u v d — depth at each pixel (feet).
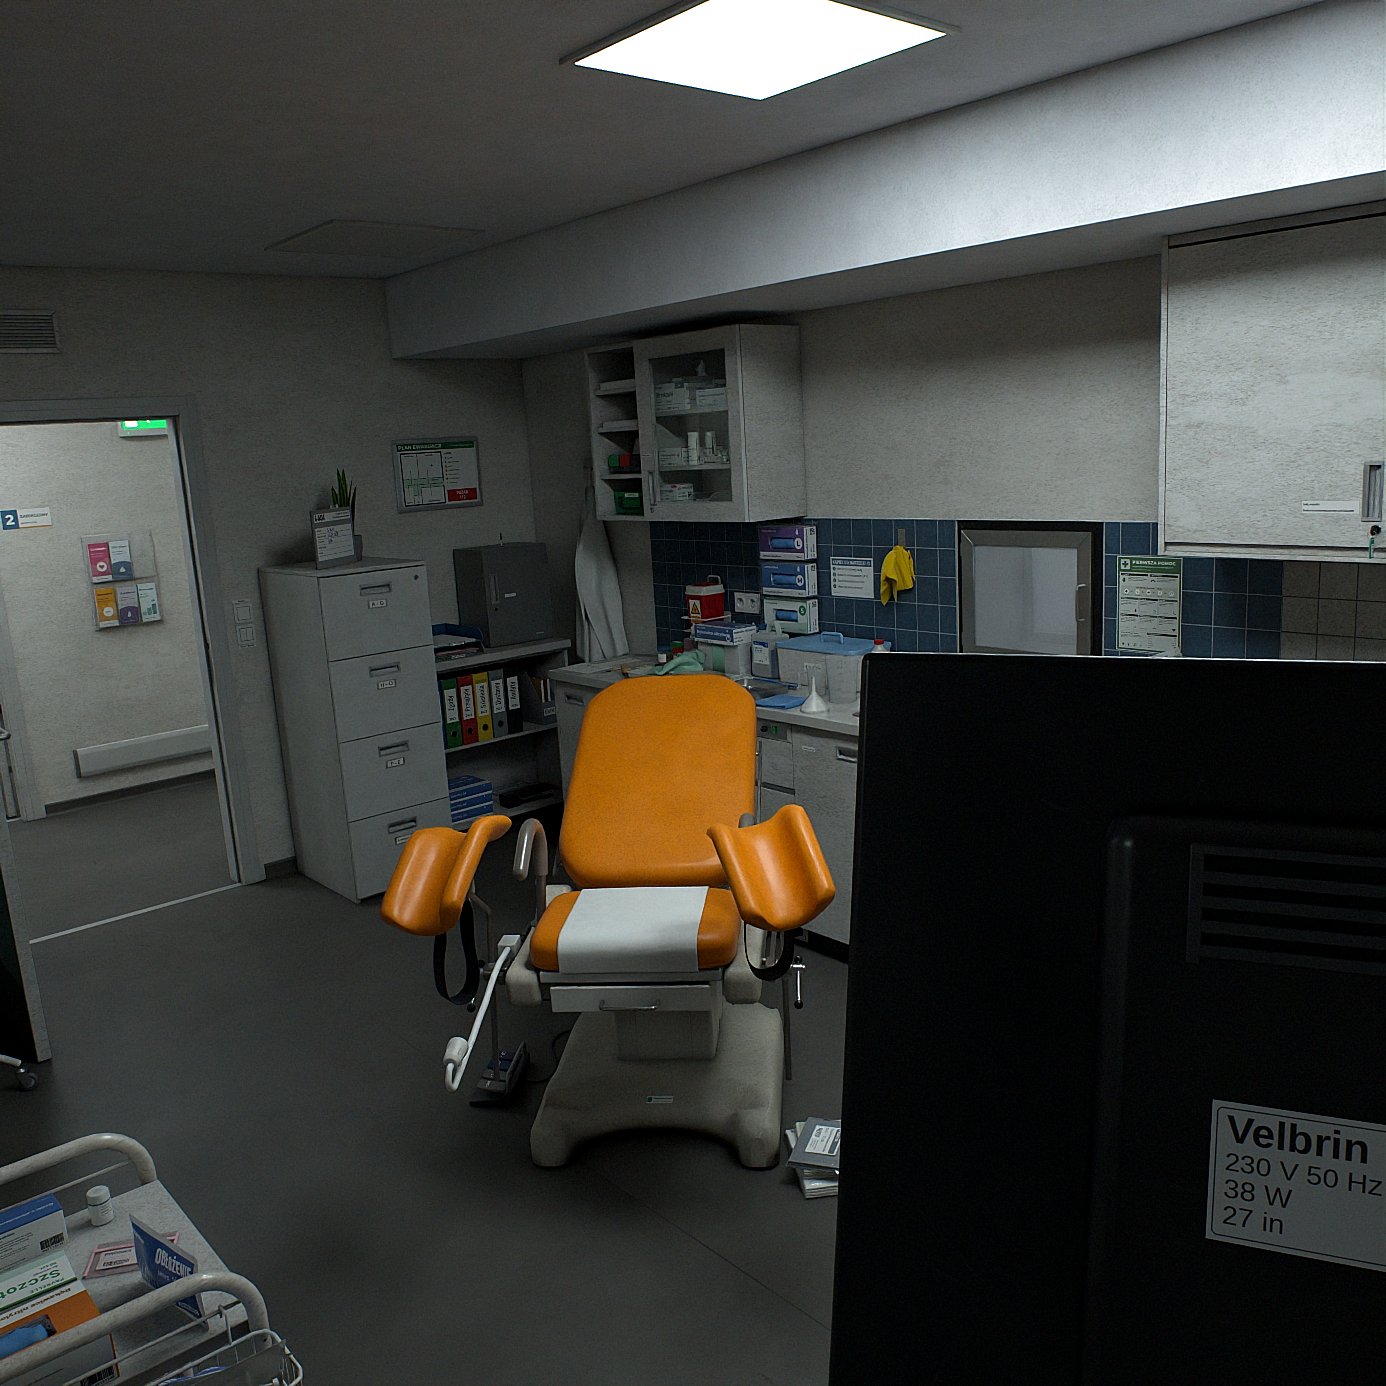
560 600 19.848
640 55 8.194
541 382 19.166
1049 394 12.470
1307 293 9.394
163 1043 12.687
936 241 10.473
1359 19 7.706
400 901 8.371
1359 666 1.156
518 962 9.435
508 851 18.281
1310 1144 1.087
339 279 17.331
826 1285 8.481
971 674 1.311
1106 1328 1.158
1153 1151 1.144
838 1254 1.353
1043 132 9.530
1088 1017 1.248
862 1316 1.338
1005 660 1.298
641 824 10.767
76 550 21.422
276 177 11.116
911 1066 1.324
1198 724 1.213
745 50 8.217
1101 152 9.201
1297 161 8.158
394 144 10.239
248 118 9.175
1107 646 12.461
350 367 17.602
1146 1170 1.146
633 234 13.435
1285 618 11.028
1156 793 1.228
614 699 12.192
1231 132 8.450
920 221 10.559
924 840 1.327
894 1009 1.335
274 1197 9.877
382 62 8.095
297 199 12.097
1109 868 1.181
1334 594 10.661
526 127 9.974
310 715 16.512
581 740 11.777
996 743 1.298
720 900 9.745
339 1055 12.234
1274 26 8.102
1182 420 10.349
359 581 15.873
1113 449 12.043
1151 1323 1.139
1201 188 8.682
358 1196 9.835
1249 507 10.049
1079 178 9.375
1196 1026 1.132
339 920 15.887
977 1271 1.286
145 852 19.226
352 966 14.402
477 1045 12.289
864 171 10.913
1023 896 1.280
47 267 14.835
